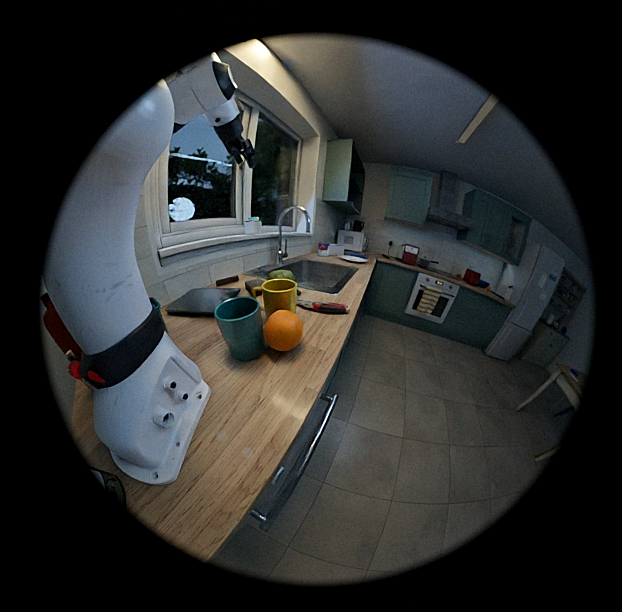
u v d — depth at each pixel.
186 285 0.427
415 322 1.781
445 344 1.605
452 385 1.031
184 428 0.105
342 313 0.411
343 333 0.333
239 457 0.104
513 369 0.989
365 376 1.210
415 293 1.587
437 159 0.841
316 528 0.237
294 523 0.256
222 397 0.169
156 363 0.102
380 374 1.228
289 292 0.296
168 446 0.076
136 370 0.075
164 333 0.133
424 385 1.083
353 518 0.282
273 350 0.270
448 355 1.415
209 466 0.083
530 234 0.653
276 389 0.199
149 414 0.070
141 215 0.191
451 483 0.311
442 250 1.620
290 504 0.354
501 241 0.900
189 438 0.100
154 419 0.073
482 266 1.369
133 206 0.050
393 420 0.832
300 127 0.618
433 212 1.175
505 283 1.126
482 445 0.436
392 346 1.574
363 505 0.346
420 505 0.264
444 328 1.607
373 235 2.002
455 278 1.371
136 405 0.061
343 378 1.188
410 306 1.686
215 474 0.078
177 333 0.263
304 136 0.745
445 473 0.389
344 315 0.403
